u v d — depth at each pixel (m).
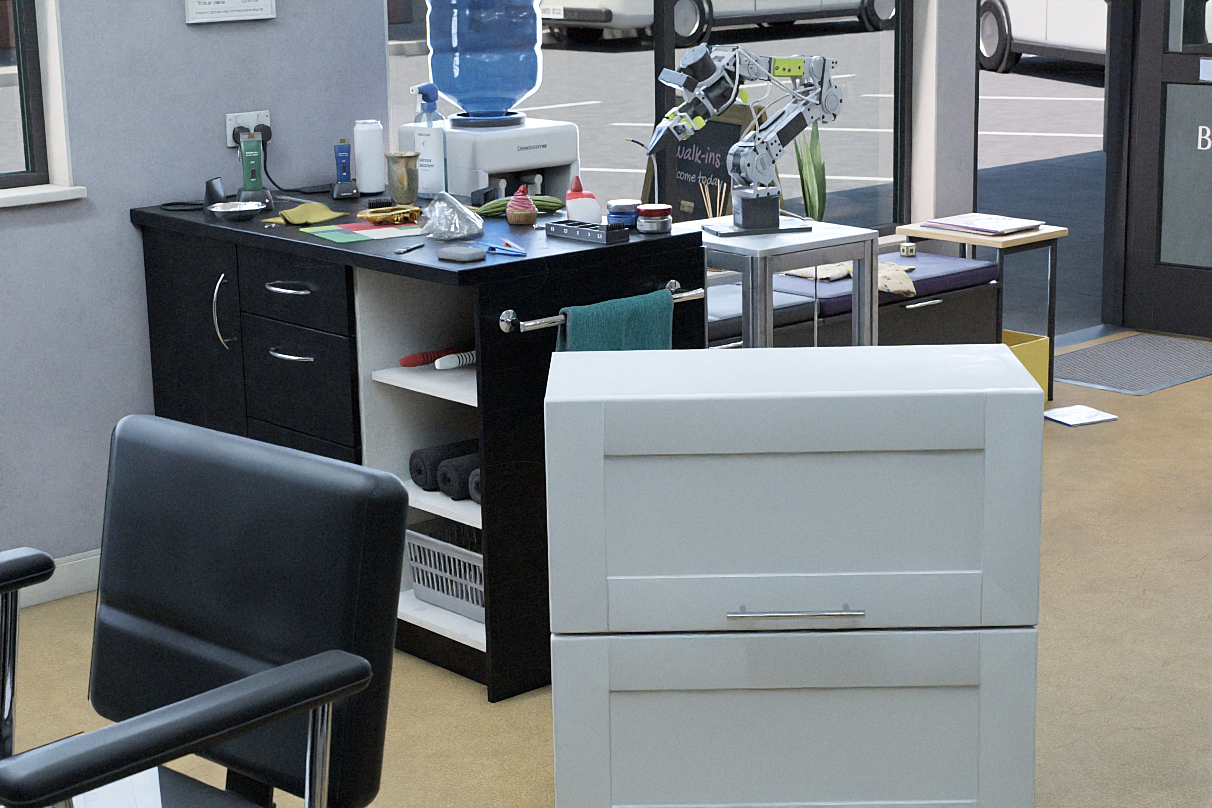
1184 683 4.171
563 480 3.318
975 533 3.338
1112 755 3.835
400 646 4.441
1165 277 7.297
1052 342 6.421
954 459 3.312
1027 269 8.664
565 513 3.330
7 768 1.920
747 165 4.507
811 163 6.276
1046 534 5.141
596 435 3.301
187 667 2.449
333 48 5.090
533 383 4.083
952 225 6.342
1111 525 5.201
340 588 2.281
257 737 2.366
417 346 4.374
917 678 3.387
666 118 4.445
